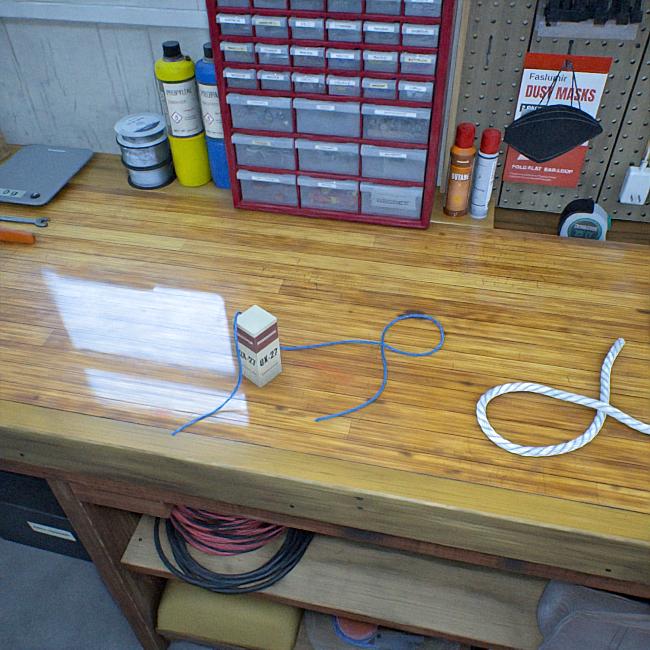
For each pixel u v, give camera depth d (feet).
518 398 2.837
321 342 3.120
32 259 3.661
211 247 3.714
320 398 2.859
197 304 3.345
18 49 4.188
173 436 2.720
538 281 3.431
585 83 3.409
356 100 3.354
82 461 2.843
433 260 3.584
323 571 3.809
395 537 2.798
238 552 3.777
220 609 4.281
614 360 2.995
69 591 5.296
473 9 3.344
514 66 3.492
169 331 3.198
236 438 2.705
